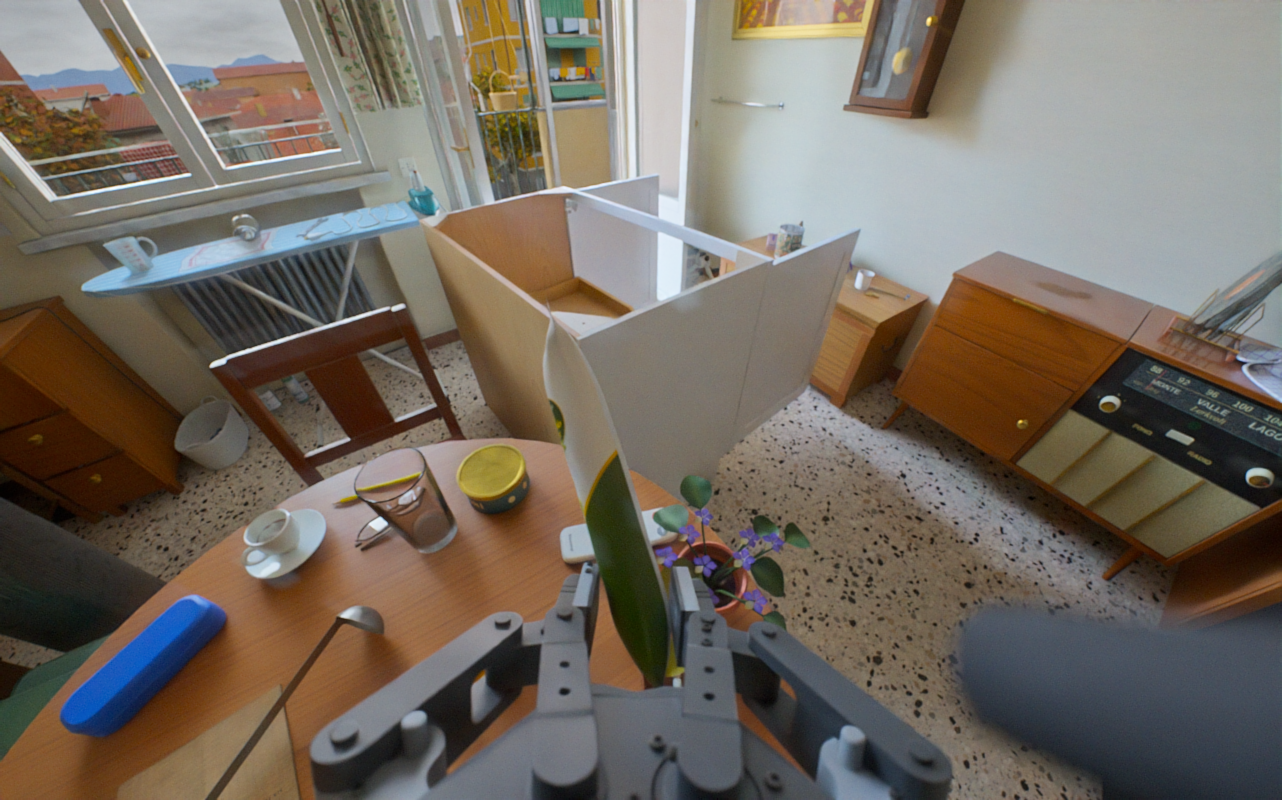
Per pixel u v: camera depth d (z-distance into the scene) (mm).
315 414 1880
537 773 61
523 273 1677
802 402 1898
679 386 1040
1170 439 947
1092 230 1170
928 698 999
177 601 457
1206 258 986
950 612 1163
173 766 362
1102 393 1040
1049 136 1166
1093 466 1117
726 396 1254
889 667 1061
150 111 1189
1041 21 1068
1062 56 1065
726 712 79
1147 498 1028
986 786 855
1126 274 1141
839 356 1731
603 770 70
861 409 1857
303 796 354
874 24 1335
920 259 1669
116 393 1380
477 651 101
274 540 504
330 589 513
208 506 1477
